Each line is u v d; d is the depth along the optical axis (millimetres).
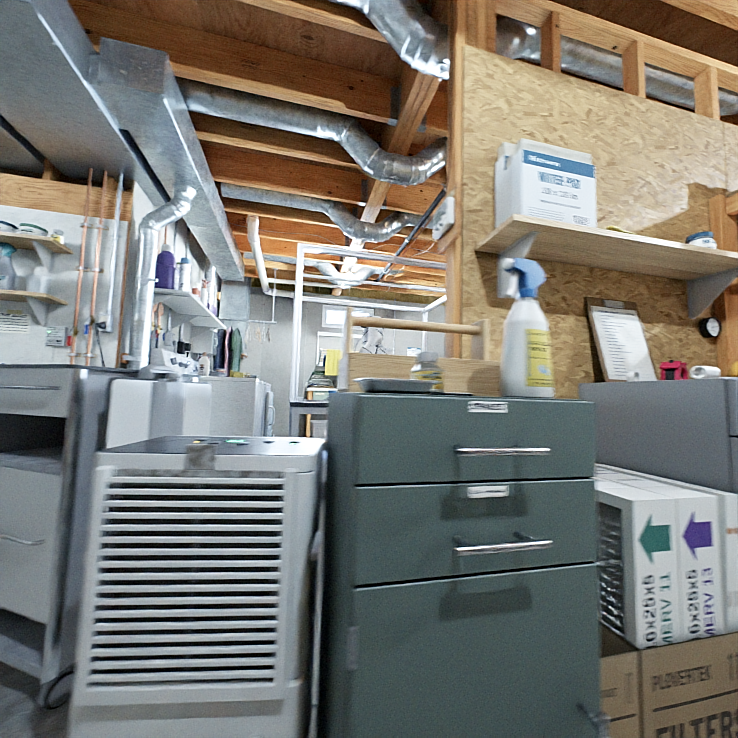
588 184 991
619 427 996
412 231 2964
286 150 2079
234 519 590
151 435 966
